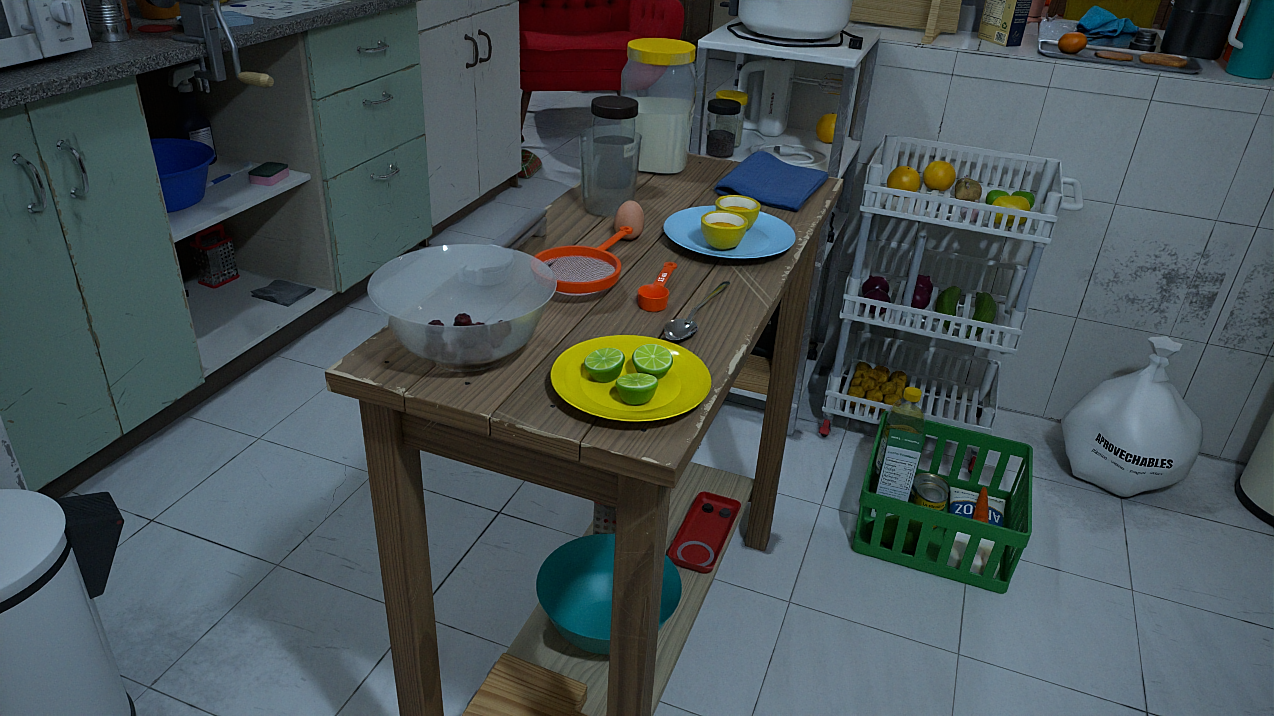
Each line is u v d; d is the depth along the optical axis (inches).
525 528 77.85
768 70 84.92
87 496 54.47
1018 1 82.53
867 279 88.24
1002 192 80.45
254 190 93.03
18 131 65.34
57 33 68.41
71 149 68.28
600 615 61.26
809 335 85.54
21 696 50.17
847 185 91.03
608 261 46.36
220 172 96.99
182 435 86.79
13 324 68.35
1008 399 97.17
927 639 69.29
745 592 72.61
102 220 73.50
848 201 91.76
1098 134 82.11
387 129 106.66
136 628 66.56
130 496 78.95
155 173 77.30
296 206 100.98
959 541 76.32
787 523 80.03
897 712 63.42
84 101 69.64
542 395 37.22
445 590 71.25
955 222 76.92
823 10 74.88
